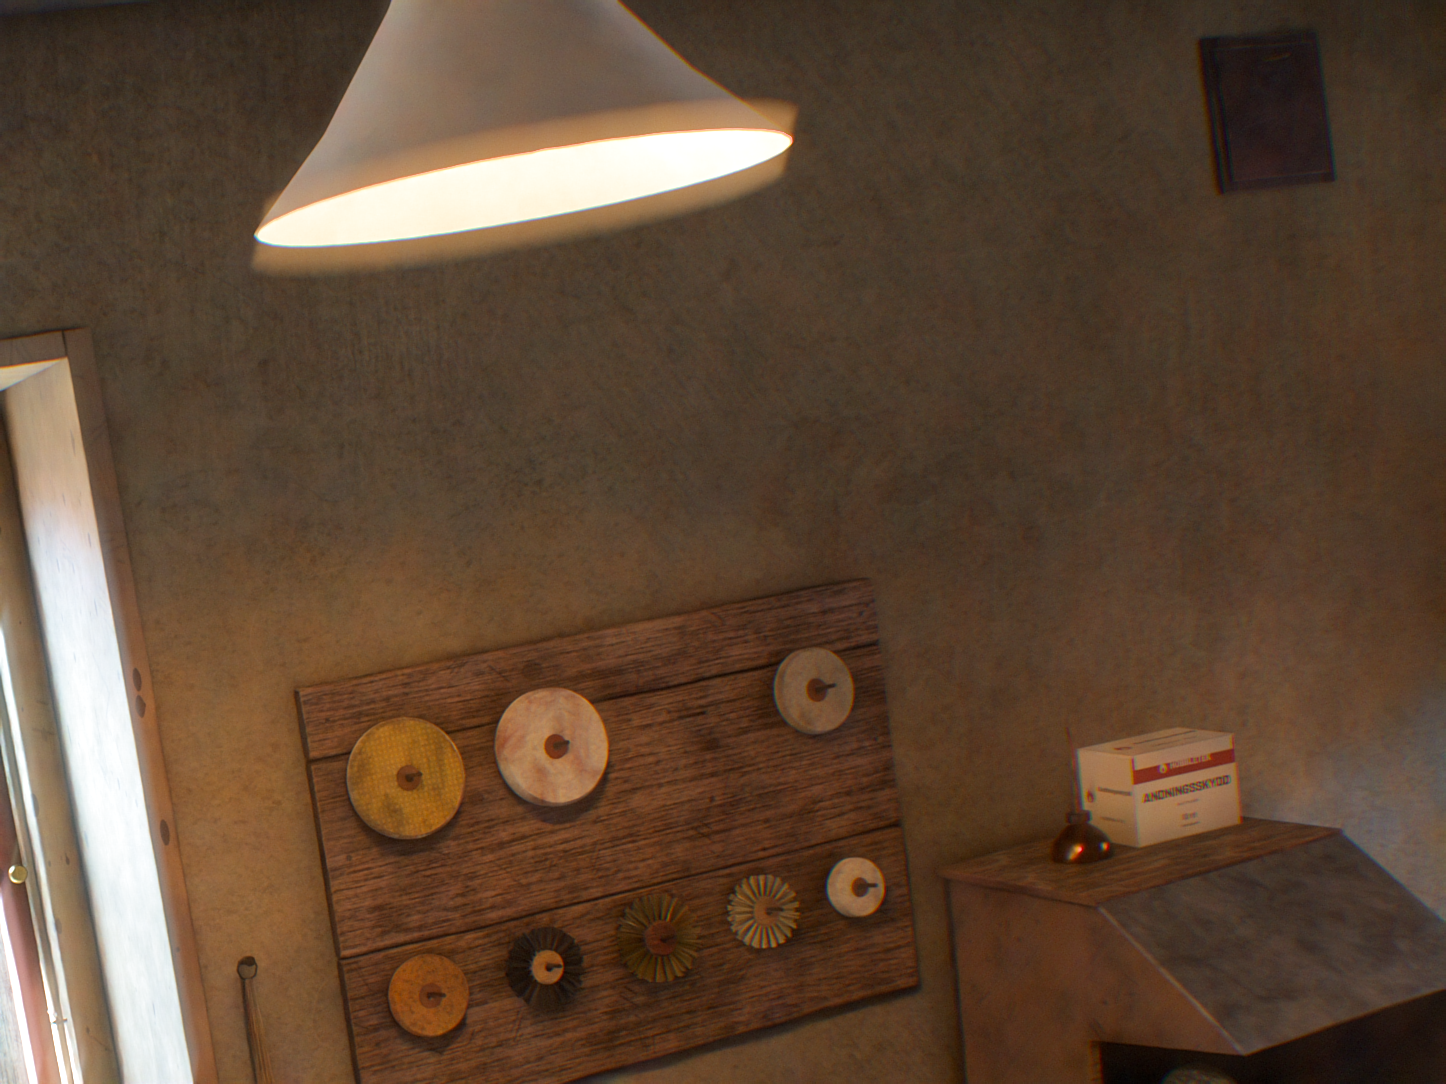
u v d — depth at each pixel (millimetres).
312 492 2139
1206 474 2438
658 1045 2284
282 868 2171
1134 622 2429
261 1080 2164
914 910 2383
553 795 2172
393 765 2136
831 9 2242
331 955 2195
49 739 2411
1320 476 2488
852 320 2285
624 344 2214
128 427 2082
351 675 2170
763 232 2245
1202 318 2416
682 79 1087
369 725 2157
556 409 2200
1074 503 2389
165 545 2104
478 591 2197
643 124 1041
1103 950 2093
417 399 2158
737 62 2218
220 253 2089
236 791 2150
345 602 2160
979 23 2294
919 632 2347
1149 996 2036
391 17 1159
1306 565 2494
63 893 2434
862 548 2316
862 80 2261
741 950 2300
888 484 2317
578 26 1094
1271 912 2066
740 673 2271
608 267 2200
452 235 2151
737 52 2217
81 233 2050
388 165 1079
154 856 2122
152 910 2171
